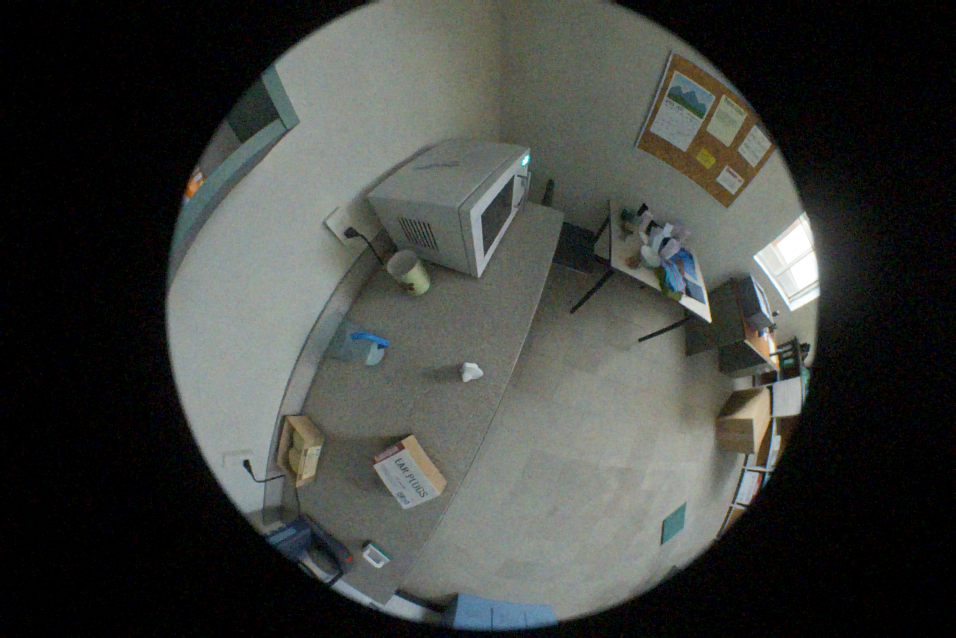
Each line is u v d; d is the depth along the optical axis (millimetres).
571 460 993
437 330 503
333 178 310
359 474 310
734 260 714
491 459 1025
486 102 677
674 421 1003
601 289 1590
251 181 118
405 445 319
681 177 638
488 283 565
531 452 1042
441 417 404
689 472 710
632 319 1455
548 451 1038
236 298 163
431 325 509
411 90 323
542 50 380
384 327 505
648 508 650
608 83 426
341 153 289
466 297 546
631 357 1307
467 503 859
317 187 281
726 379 1055
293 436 288
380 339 377
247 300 193
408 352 475
